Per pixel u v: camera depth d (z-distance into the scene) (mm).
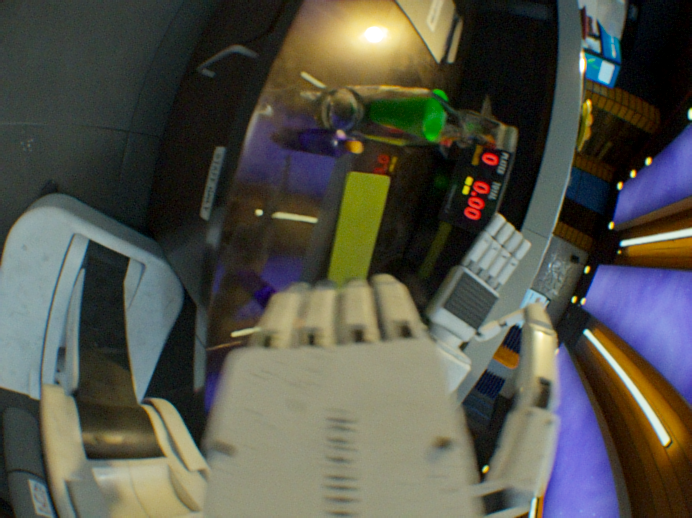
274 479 56
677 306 780
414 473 54
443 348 289
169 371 1071
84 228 356
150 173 696
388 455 60
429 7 308
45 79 247
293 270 391
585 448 1270
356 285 157
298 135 288
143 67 488
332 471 58
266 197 298
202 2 470
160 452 244
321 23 219
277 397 78
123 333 351
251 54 270
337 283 492
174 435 266
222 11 409
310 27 214
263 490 53
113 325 340
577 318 3896
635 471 575
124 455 195
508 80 455
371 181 432
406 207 579
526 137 459
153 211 602
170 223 480
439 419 66
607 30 423
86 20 232
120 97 488
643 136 1851
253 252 320
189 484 214
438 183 616
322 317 122
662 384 794
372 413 71
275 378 84
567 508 896
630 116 1731
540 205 448
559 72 347
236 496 51
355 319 117
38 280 291
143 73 500
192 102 435
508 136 184
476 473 4240
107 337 312
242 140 245
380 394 75
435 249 634
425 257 652
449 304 317
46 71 233
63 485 83
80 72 334
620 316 1813
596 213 4122
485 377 1162
